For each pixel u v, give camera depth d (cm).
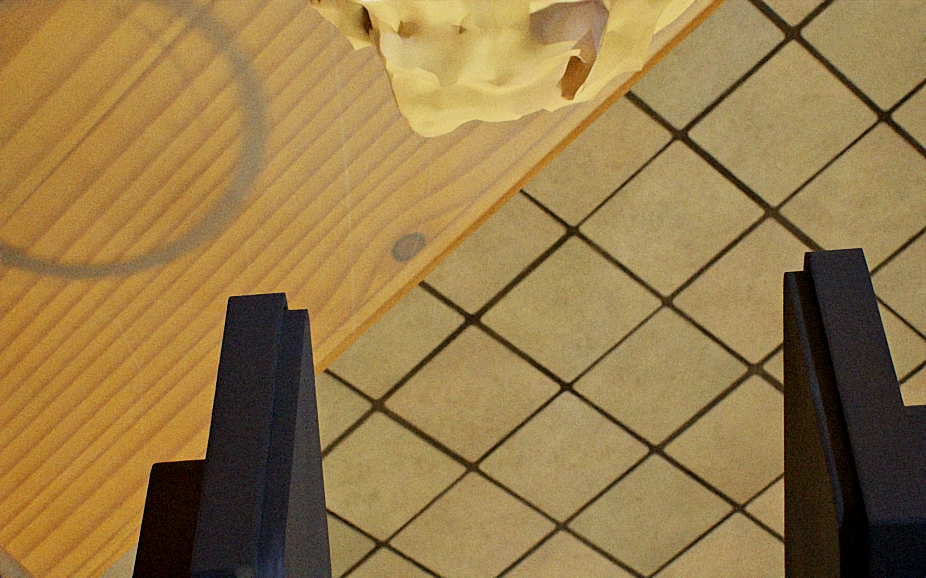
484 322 186.9
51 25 43.9
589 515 203.7
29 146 45.8
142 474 52.3
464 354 189.0
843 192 181.3
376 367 188.9
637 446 198.3
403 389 191.0
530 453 197.6
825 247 185.1
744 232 183.2
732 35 170.0
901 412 19.8
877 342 20.7
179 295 48.8
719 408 196.3
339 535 202.1
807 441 20.9
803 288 21.7
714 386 194.4
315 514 22.0
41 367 49.8
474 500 200.9
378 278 49.0
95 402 50.6
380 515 200.9
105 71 44.7
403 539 203.3
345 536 202.2
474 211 48.1
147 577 20.3
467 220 48.2
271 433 20.5
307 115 46.0
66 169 46.2
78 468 52.0
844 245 185.1
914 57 173.0
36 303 48.5
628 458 199.2
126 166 46.3
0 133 45.5
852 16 169.9
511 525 203.5
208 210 47.3
